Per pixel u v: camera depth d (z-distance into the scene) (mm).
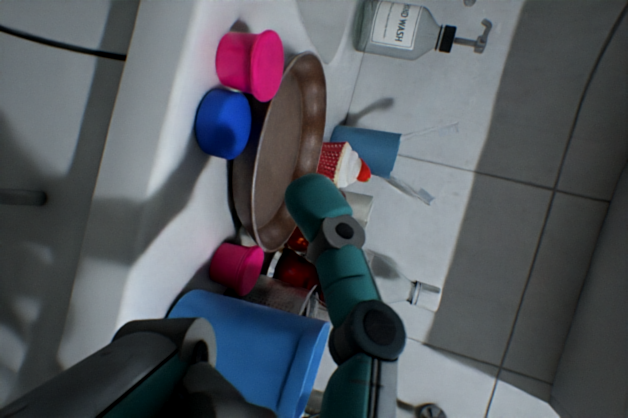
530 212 561
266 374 206
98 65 213
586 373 486
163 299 225
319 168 471
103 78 212
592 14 546
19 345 224
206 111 203
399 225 607
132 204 190
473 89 582
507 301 567
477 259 578
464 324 581
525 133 563
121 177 192
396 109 610
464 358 581
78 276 198
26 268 224
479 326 576
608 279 489
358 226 151
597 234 539
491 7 576
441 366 589
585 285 534
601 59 542
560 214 550
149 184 189
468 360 580
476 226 579
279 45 219
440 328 590
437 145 594
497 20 574
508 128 569
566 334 547
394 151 513
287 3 280
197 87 201
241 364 210
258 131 233
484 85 578
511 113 568
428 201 567
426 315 595
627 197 502
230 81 215
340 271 136
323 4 481
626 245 476
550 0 558
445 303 589
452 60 590
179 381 85
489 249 574
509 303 566
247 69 204
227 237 290
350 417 103
